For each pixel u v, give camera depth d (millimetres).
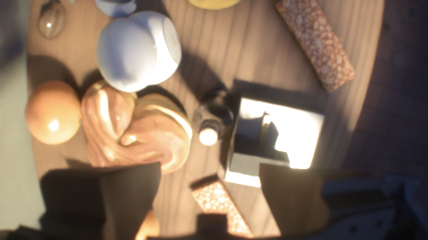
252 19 288
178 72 321
